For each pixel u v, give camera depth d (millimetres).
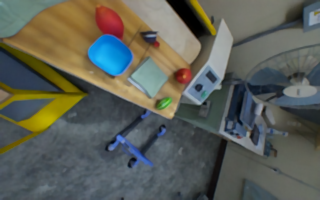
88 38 250
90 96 965
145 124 1301
